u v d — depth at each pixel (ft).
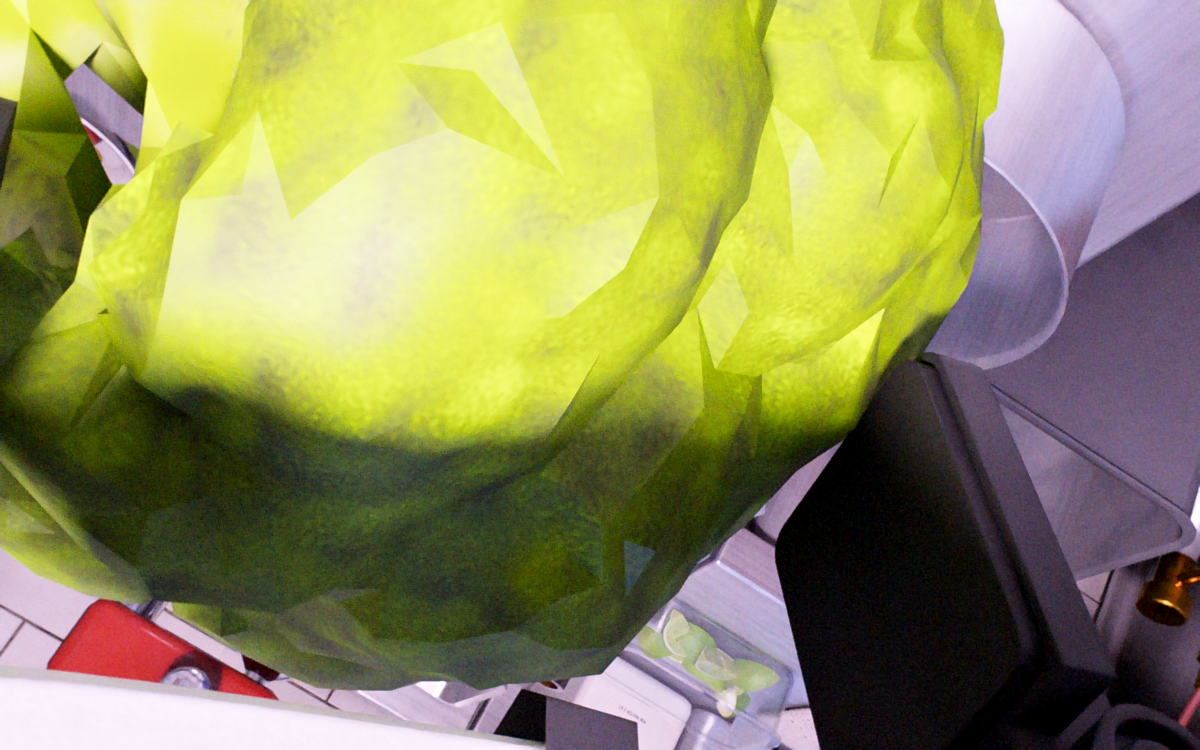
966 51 0.484
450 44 0.303
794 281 0.419
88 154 0.513
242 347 0.326
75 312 0.367
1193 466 4.849
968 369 0.475
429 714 5.470
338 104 0.307
